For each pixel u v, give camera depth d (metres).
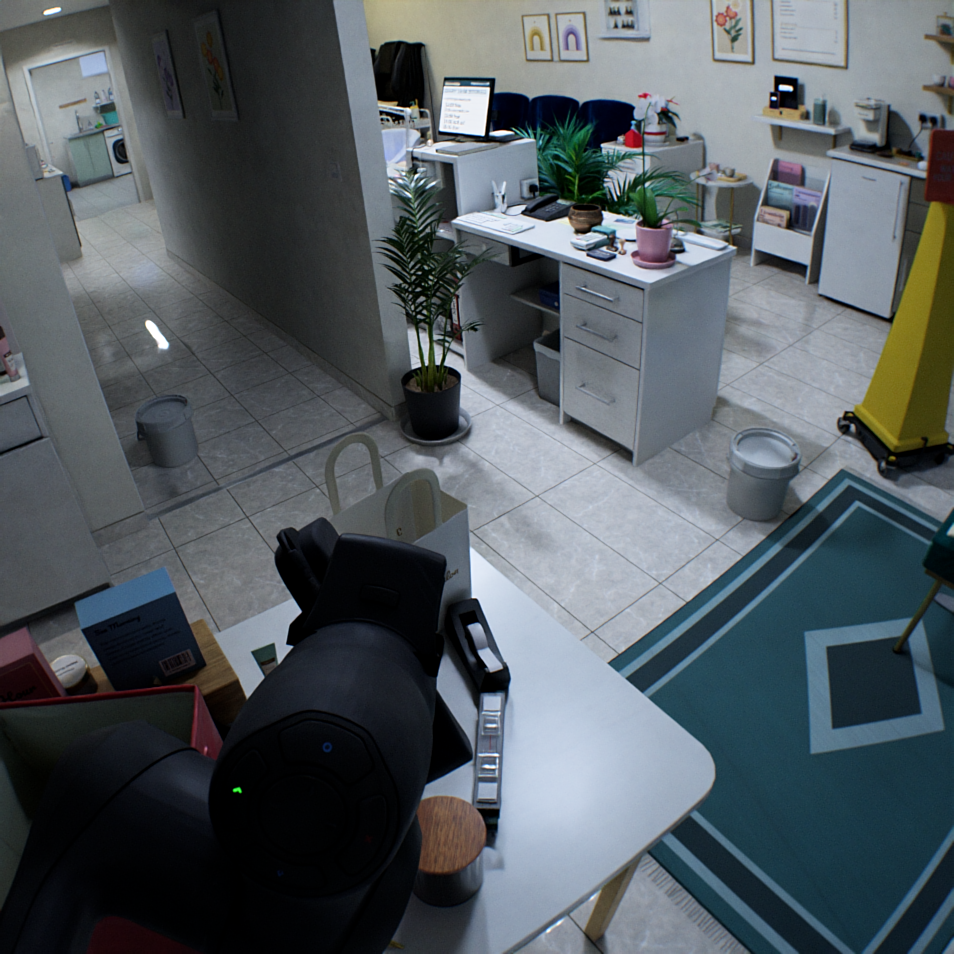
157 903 0.259
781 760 1.410
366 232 2.678
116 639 0.902
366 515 1.097
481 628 1.011
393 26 6.937
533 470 2.638
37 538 2.137
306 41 2.492
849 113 3.250
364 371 3.192
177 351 4.167
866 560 1.876
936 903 0.955
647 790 0.785
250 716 0.249
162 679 0.967
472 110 3.050
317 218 3.026
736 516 2.202
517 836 0.772
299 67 2.626
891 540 1.914
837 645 1.646
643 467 2.532
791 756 1.410
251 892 0.234
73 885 0.253
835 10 3.013
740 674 1.664
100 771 0.286
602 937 1.170
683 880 1.229
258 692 0.272
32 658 0.803
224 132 3.664
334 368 3.485
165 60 4.101
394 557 0.378
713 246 2.324
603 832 0.750
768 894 1.136
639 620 1.920
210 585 2.364
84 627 0.872
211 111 3.688
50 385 2.301
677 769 0.800
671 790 0.776
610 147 4.344
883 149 3.028
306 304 3.525
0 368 2.038
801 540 2.027
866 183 2.960
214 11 3.108
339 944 0.249
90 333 4.712
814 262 3.667
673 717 1.607
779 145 3.788
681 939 1.117
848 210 3.123
